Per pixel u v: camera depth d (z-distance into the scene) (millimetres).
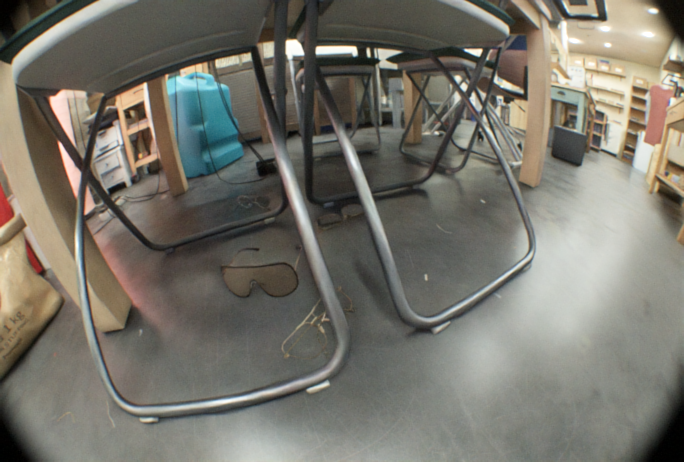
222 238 515
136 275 394
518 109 2096
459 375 201
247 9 182
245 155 1447
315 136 1812
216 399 173
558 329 201
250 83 1512
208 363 234
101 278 234
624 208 442
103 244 545
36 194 106
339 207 603
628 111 1635
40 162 105
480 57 332
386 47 412
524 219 349
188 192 894
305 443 153
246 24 230
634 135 1689
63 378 118
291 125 1762
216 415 171
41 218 120
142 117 1552
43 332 167
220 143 1202
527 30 384
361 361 242
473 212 525
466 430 139
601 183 713
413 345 251
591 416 73
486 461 100
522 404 139
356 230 499
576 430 73
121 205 953
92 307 209
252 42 322
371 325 288
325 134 1866
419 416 169
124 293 294
